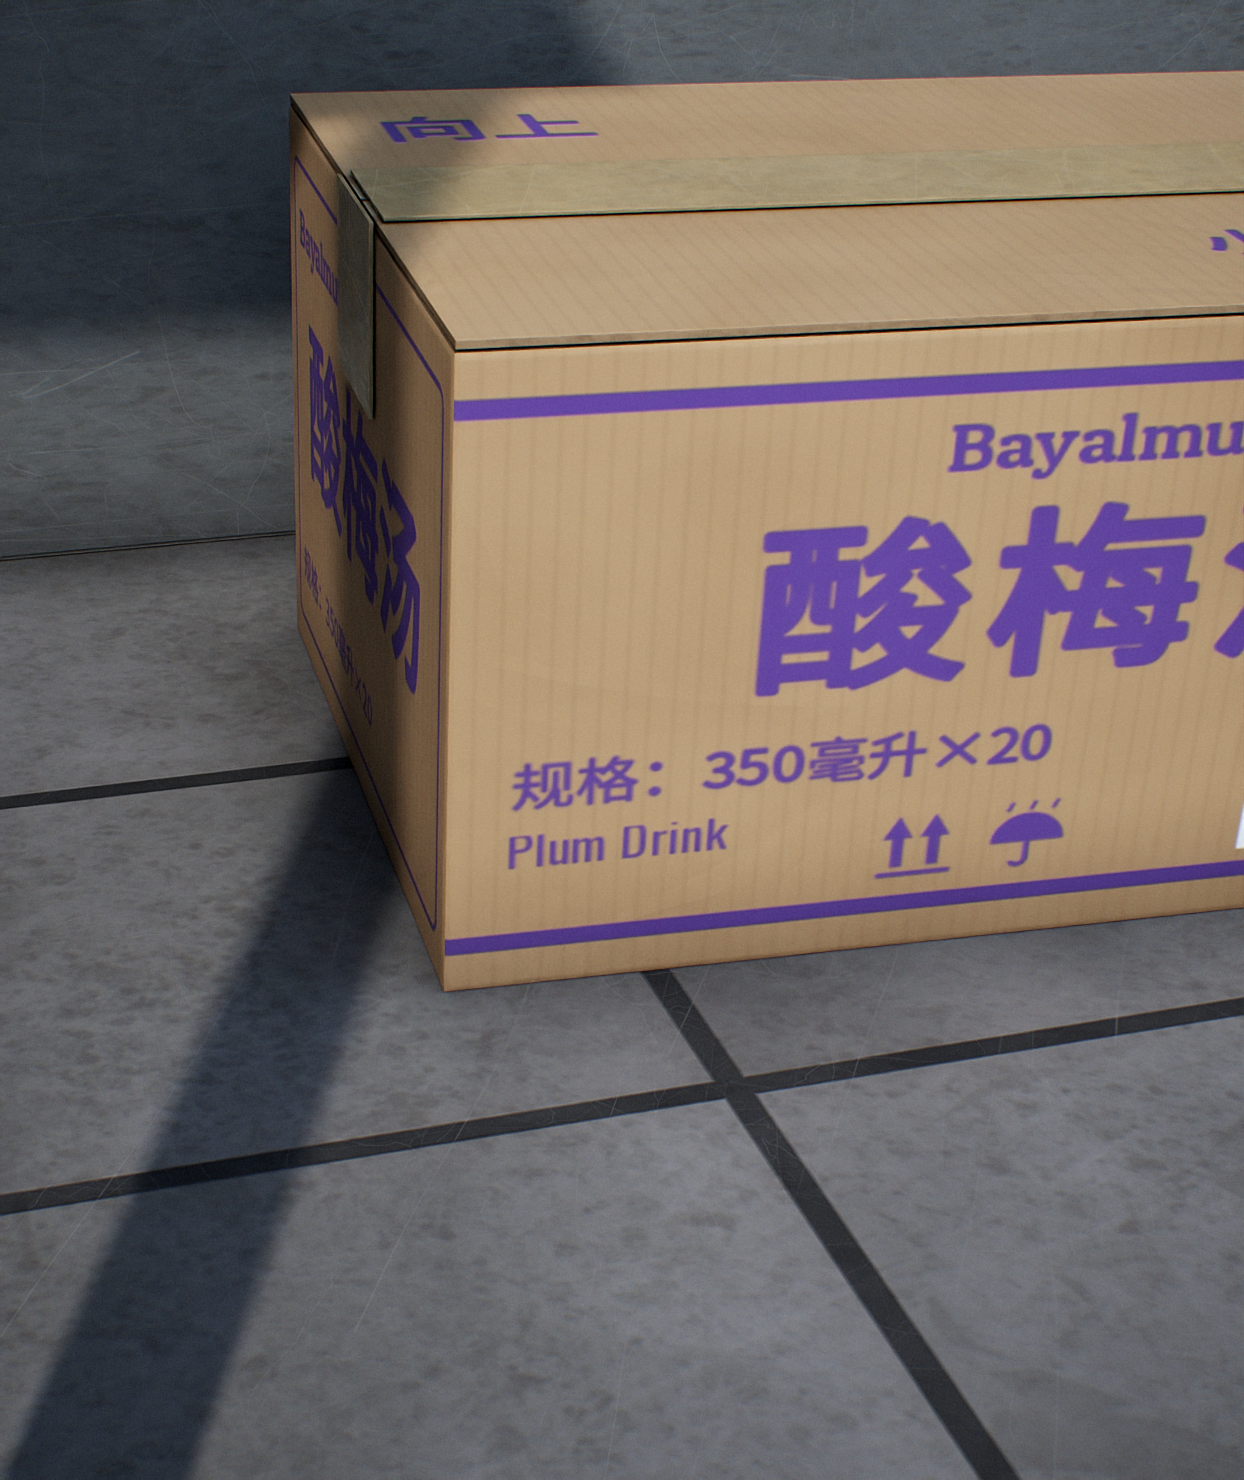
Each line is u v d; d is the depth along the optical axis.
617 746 0.694
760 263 0.689
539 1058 0.695
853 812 0.724
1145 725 0.734
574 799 0.699
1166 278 0.691
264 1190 0.641
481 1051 0.697
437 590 0.674
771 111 0.831
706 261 0.689
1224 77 0.896
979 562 0.694
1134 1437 0.575
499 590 0.662
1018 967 0.744
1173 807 0.751
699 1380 0.586
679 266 0.684
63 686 0.877
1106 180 0.767
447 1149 0.658
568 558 0.663
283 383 0.964
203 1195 0.638
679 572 0.673
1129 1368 0.595
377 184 0.734
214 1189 0.640
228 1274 0.612
